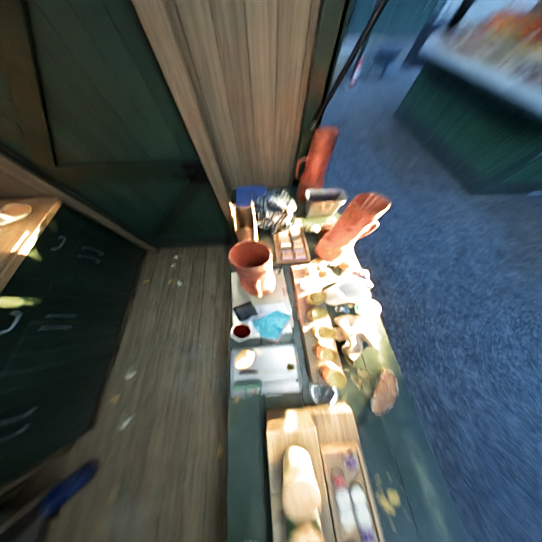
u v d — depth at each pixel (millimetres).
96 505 997
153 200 1159
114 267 1408
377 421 527
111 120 701
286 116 726
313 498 317
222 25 493
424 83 2851
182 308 1554
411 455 492
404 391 564
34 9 451
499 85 1852
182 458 1093
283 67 584
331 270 779
